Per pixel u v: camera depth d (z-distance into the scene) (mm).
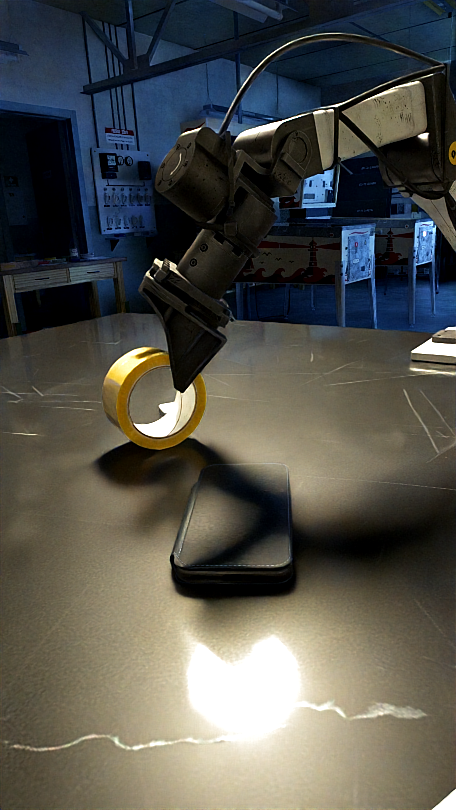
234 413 701
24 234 8931
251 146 553
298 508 464
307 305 6682
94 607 357
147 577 385
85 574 392
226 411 710
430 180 691
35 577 392
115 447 615
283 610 344
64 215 5765
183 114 6535
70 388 855
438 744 252
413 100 630
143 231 6204
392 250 5016
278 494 457
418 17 5873
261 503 444
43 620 348
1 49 3750
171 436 604
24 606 362
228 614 344
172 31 5864
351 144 600
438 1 5344
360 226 4003
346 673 294
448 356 862
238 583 370
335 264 3895
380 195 8668
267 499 450
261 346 1061
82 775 248
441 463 530
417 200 747
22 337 1297
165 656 313
